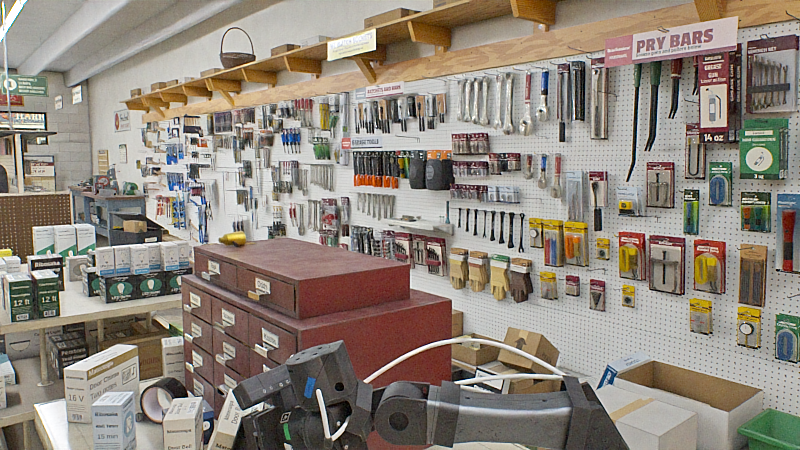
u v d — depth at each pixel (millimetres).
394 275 1261
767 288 2562
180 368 1585
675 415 2371
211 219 7576
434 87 4131
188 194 8063
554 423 665
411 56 4377
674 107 2765
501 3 3384
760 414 2455
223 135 7082
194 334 1475
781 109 2426
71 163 12735
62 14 7503
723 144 2664
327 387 698
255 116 6371
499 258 3701
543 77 3341
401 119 4342
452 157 4036
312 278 1135
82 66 11054
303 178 5649
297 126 5673
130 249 2651
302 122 5326
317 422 709
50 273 2414
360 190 4919
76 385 1394
